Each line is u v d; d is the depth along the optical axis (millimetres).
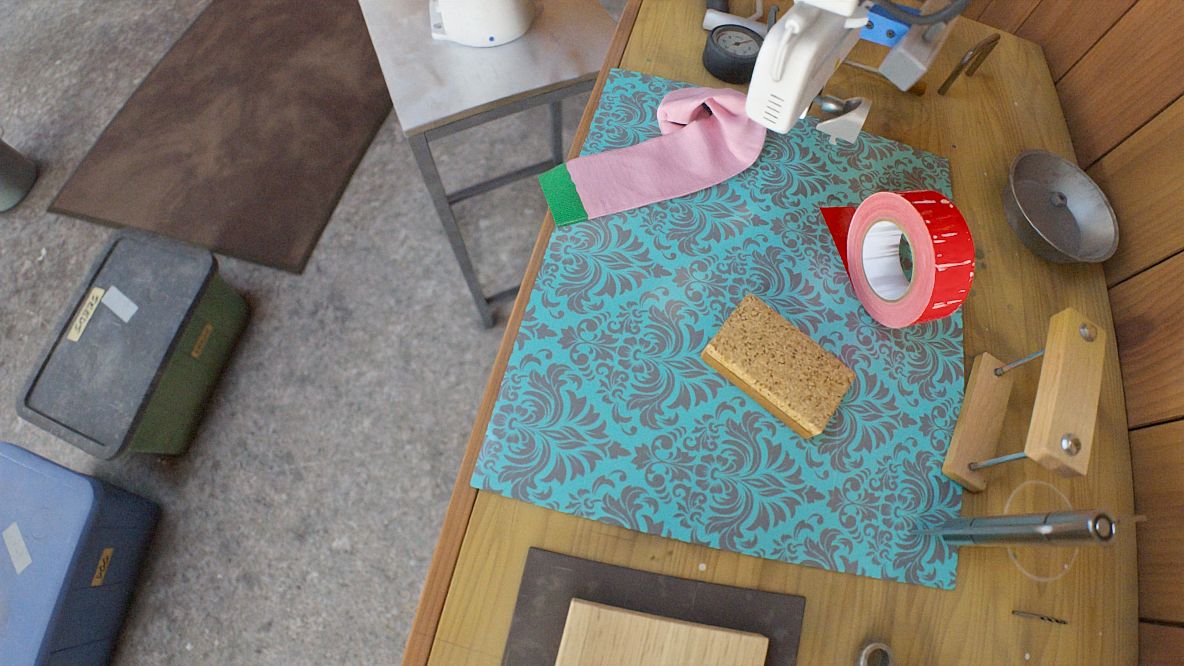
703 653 311
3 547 855
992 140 525
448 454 1254
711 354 389
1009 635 331
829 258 449
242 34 1837
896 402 400
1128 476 379
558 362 406
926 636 333
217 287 1193
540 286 430
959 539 339
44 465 922
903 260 452
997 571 350
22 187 1505
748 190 474
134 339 1052
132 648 1024
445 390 1314
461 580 346
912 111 533
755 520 365
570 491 370
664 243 449
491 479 371
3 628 794
